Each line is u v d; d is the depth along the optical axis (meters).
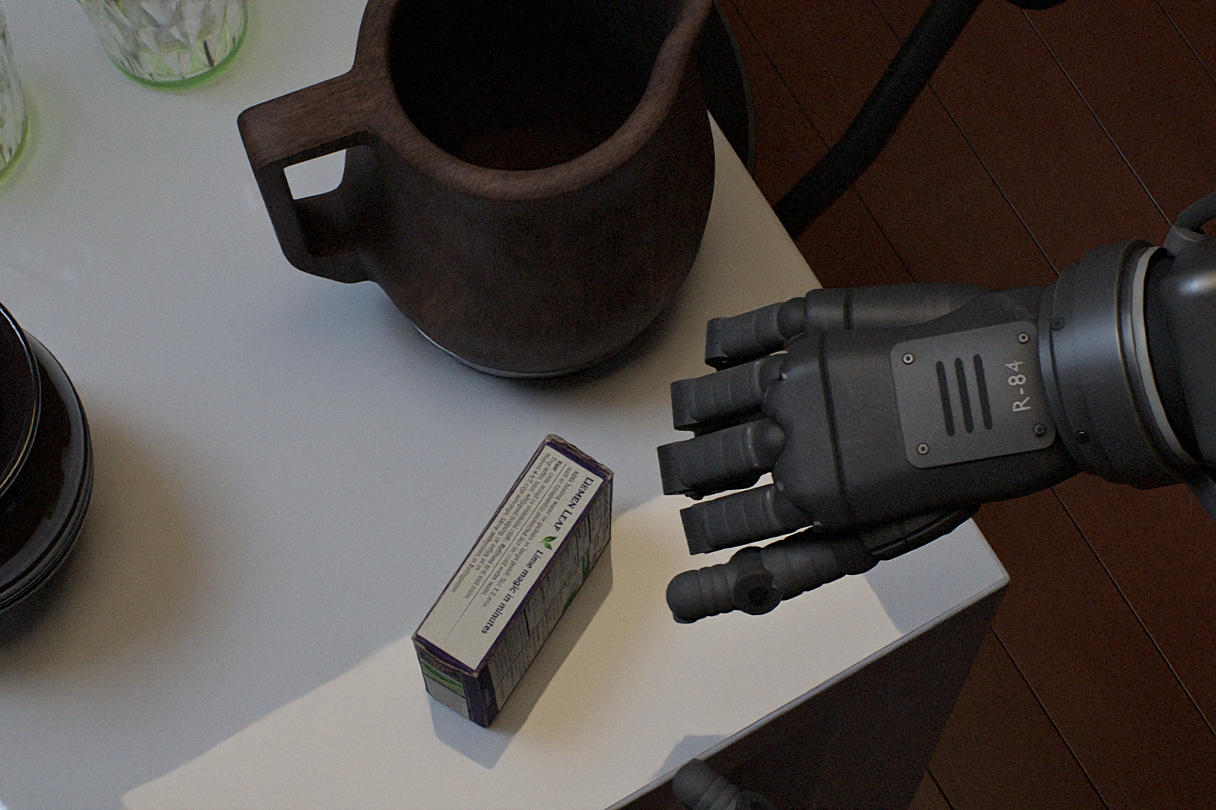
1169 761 1.819
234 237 1.171
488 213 1.002
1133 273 0.809
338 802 1.103
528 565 1.055
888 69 1.391
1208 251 0.800
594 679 1.117
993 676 1.835
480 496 1.139
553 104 1.161
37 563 1.052
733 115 1.475
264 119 1.003
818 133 1.947
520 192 0.989
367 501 1.138
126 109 1.188
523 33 1.118
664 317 1.161
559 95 1.156
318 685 1.116
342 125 1.000
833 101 1.954
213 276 1.166
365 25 1.011
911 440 0.827
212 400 1.151
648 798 1.114
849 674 1.119
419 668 1.118
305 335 1.159
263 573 1.129
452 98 1.145
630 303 1.077
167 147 1.183
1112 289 0.804
